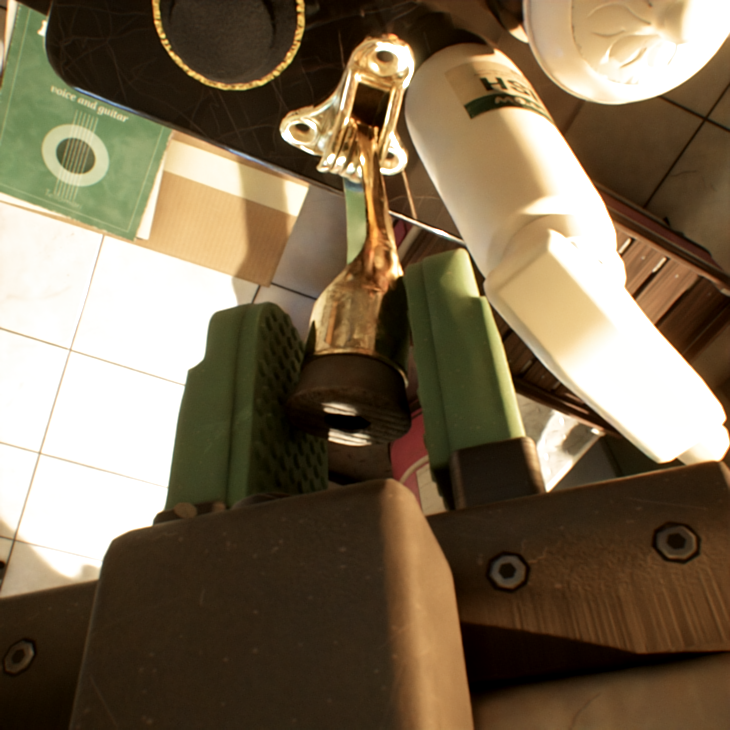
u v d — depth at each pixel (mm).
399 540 65
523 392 1279
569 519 84
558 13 241
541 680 77
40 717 88
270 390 128
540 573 82
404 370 132
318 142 218
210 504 107
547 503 87
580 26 240
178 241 1140
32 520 1821
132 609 68
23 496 1777
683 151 1384
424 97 339
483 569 84
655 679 72
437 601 68
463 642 79
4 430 1665
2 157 1022
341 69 371
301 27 349
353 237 164
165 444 1709
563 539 83
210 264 1164
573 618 78
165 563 70
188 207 1111
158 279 1476
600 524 83
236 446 115
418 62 371
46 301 1491
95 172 1040
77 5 350
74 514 1817
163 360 1582
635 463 1499
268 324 137
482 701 76
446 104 313
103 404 1638
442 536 88
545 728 71
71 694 89
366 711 57
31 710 89
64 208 1067
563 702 73
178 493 112
